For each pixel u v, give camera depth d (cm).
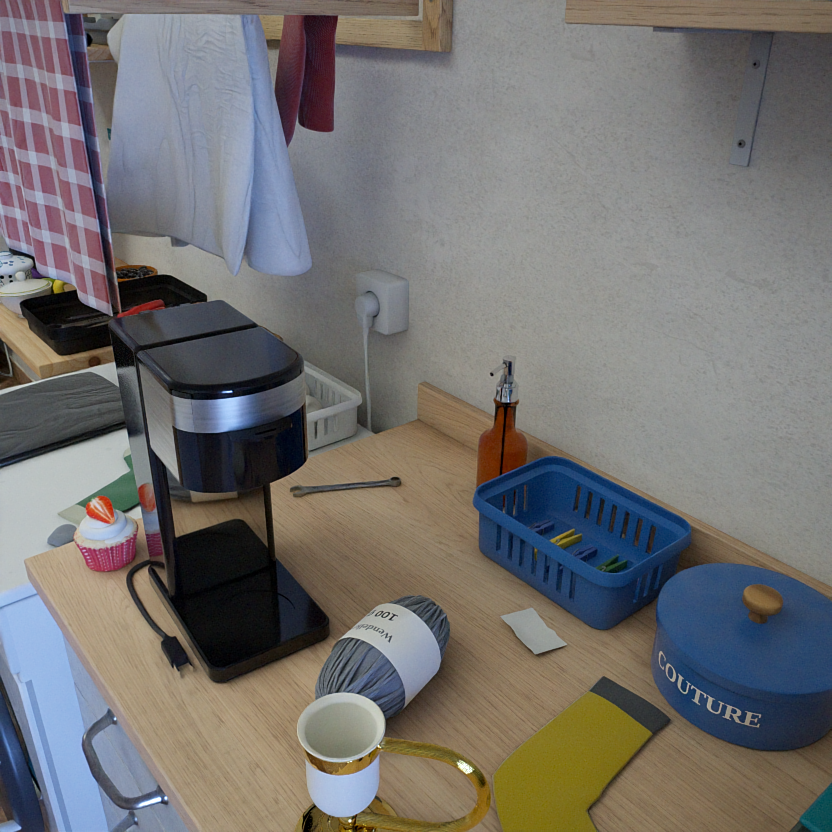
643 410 95.9
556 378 105.4
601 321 97.1
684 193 84.0
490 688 76.8
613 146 89.1
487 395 116.9
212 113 106.1
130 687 76.0
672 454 94.4
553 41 91.3
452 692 76.3
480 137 104.0
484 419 114.2
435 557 95.0
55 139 92.7
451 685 77.1
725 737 71.3
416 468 113.2
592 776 67.4
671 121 82.9
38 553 102.5
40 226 107.0
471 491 108.1
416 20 104.9
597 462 103.9
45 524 108.2
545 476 100.7
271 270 114.0
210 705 74.3
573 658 80.5
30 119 100.3
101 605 86.3
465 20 100.5
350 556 94.9
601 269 95.0
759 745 70.4
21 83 99.0
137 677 77.2
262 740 70.9
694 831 63.6
